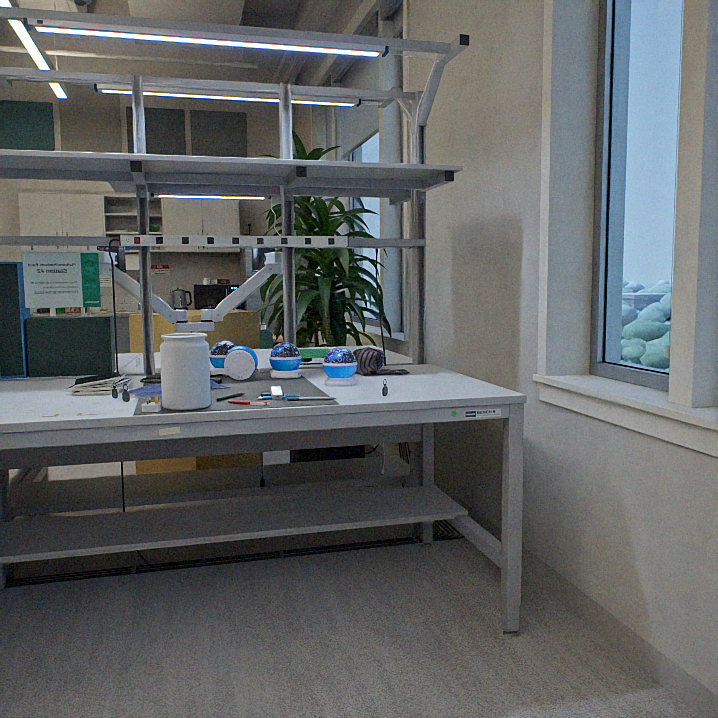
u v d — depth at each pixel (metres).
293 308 2.950
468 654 2.252
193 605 2.611
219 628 2.436
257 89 2.844
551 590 2.678
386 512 2.765
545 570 2.718
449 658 2.229
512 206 2.883
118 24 2.325
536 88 2.659
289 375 2.677
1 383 2.638
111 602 2.641
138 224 2.761
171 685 2.093
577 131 2.570
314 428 2.106
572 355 2.660
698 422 1.844
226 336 4.235
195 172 2.699
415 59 3.960
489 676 2.126
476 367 3.294
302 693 2.047
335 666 2.189
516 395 2.260
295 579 2.831
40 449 2.713
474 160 3.232
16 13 2.247
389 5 4.487
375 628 2.426
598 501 2.358
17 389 2.484
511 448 2.279
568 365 2.660
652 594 2.100
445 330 3.662
